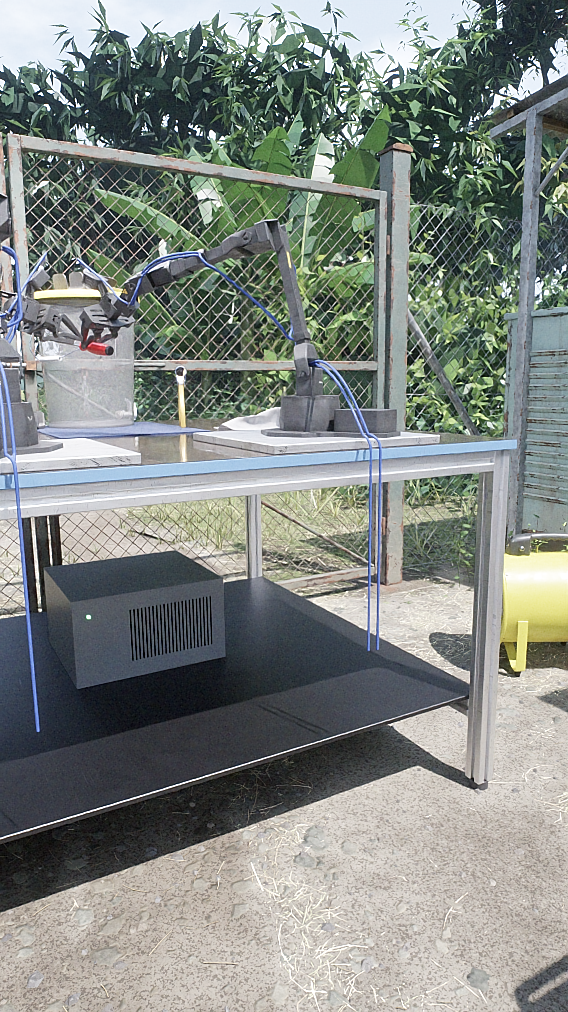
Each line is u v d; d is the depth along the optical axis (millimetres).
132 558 2036
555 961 1139
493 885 1318
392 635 2644
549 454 3006
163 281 1503
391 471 1354
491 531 1505
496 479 1486
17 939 1200
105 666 1699
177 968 1138
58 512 1038
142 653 1743
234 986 1102
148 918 1247
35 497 1019
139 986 1103
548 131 3204
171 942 1192
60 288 1932
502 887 1313
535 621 2211
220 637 1847
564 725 1933
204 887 1325
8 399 994
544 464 3035
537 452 3063
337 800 1600
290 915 1251
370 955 1160
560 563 2255
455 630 2688
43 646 1952
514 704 2064
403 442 1347
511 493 3181
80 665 1667
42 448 1117
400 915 1248
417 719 1982
